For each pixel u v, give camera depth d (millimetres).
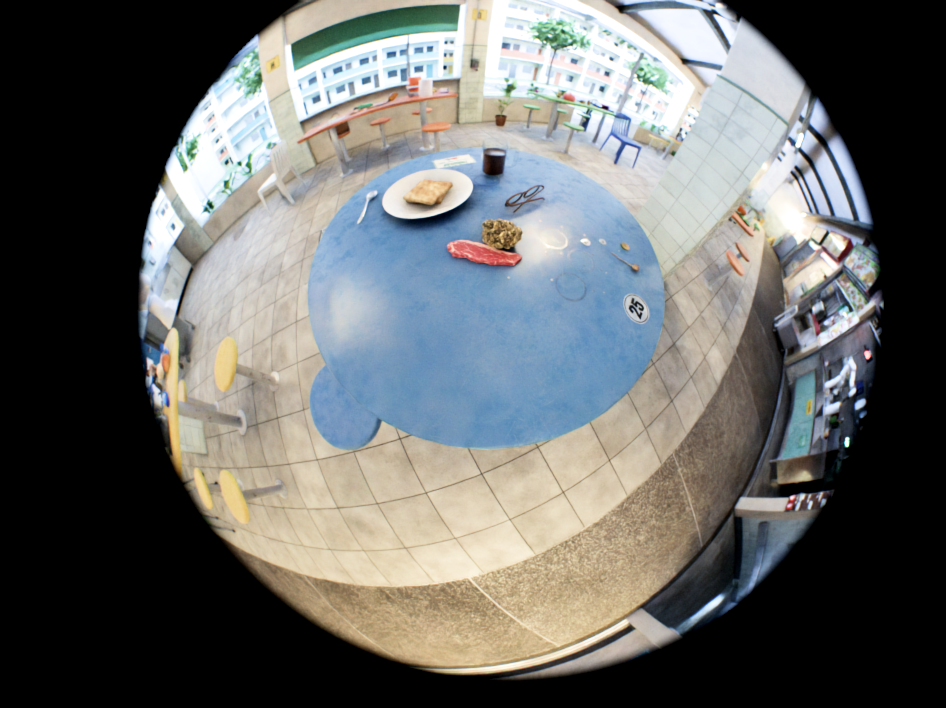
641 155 3399
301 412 717
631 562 488
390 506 616
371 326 301
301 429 671
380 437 783
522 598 376
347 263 348
